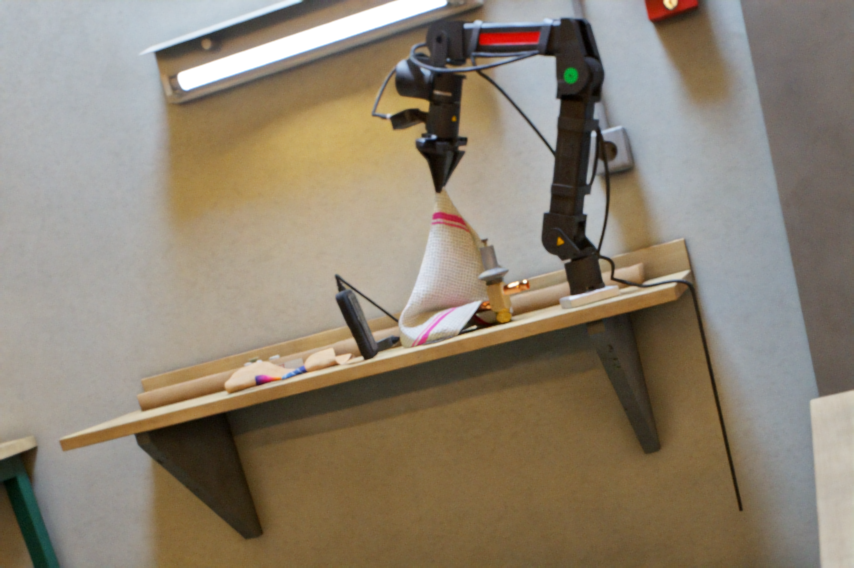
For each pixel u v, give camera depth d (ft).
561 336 8.389
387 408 8.792
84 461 9.417
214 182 8.591
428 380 8.671
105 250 8.901
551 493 8.716
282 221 8.569
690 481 8.484
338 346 8.165
